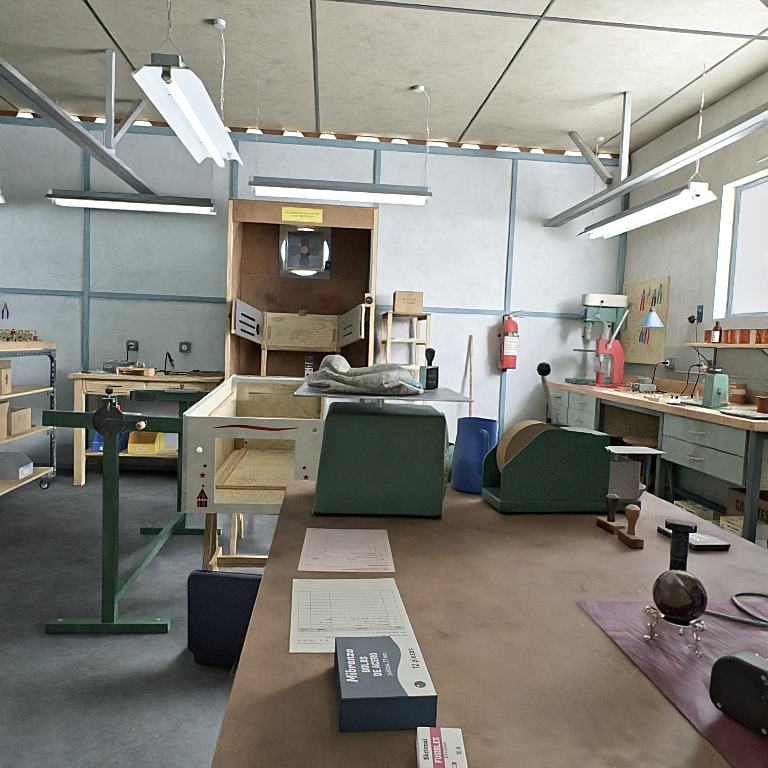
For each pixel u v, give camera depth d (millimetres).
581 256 5580
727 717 595
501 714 588
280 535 1093
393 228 5411
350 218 4664
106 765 1703
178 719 1918
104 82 4387
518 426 1336
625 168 4213
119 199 4711
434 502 1221
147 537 3604
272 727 555
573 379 5266
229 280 4618
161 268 5260
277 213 4613
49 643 2349
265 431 2416
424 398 1158
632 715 595
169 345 5313
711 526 1259
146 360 5305
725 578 970
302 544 1050
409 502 1219
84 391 4706
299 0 3218
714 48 3548
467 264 5493
